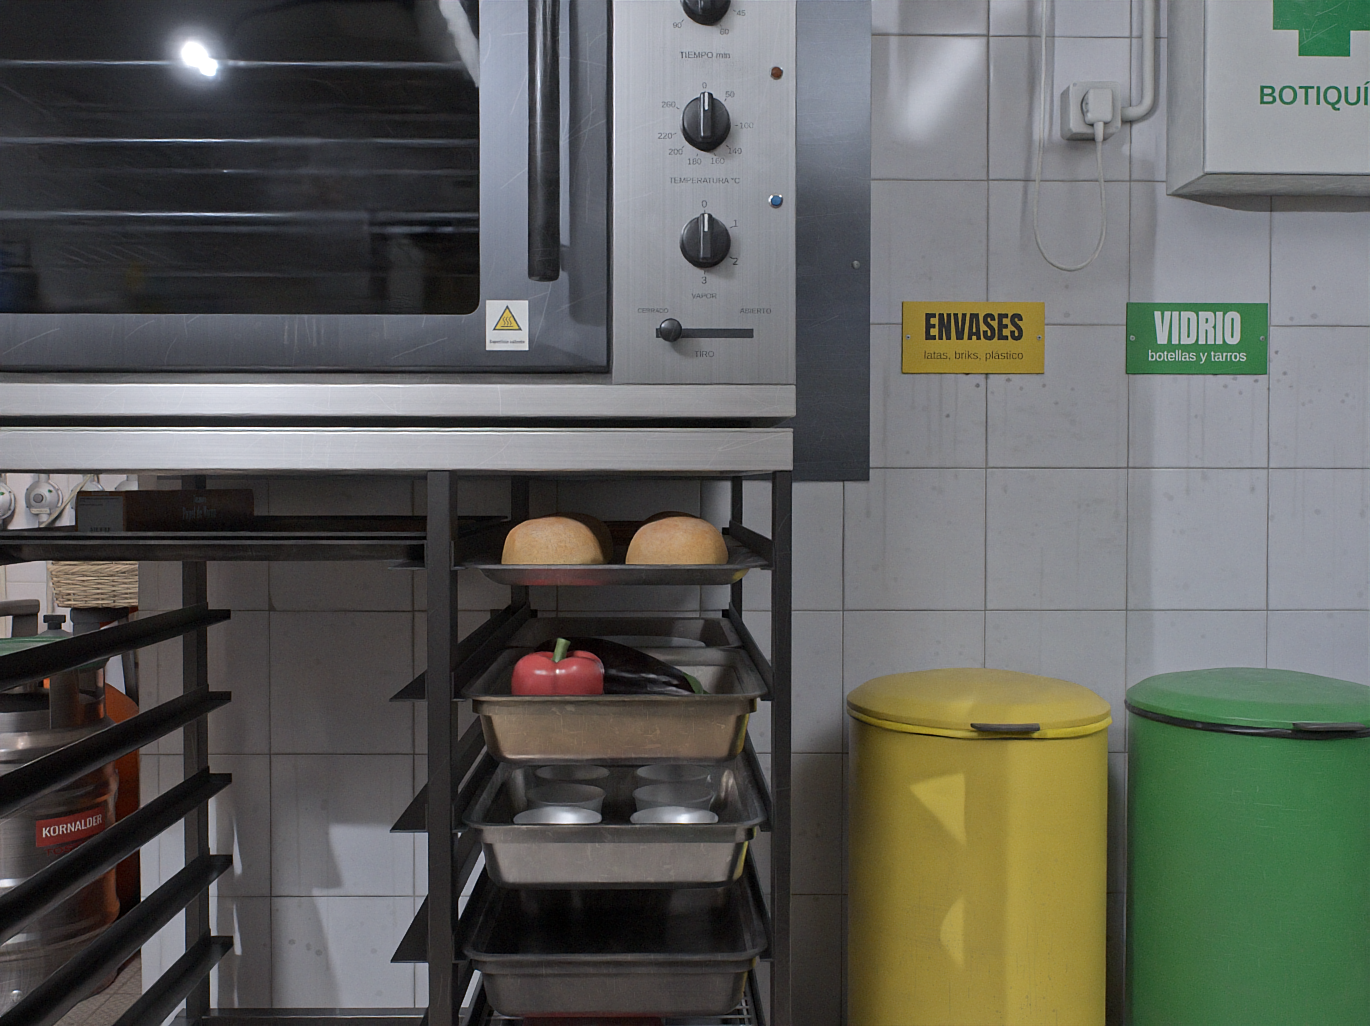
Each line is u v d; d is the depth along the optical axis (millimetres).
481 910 1215
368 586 1818
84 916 1996
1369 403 1837
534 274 1005
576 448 1080
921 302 1820
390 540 1148
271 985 1829
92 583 2242
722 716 1109
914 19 1814
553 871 1118
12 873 1924
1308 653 1843
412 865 1828
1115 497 1833
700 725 1110
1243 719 1496
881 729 1541
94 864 1367
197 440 1075
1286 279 1831
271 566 1815
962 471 1829
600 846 1114
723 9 1050
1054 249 1824
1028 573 1833
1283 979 1487
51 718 1961
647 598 1825
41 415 1063
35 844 1938
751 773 1297
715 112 1048
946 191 1820
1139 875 1620
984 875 1476
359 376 1094
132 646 1438
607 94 1064
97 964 1380
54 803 1949
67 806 1964
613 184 1065
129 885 2339
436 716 1087
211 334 1061
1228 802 1509
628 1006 1119
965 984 1483
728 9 1063
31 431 1073
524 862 1116
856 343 1820
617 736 1111
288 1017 1726
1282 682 1567
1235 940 1507
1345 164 1696
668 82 1063
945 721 1482
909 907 1513
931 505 1829
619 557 1392
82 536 1150
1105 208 1762
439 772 1088
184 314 1061
